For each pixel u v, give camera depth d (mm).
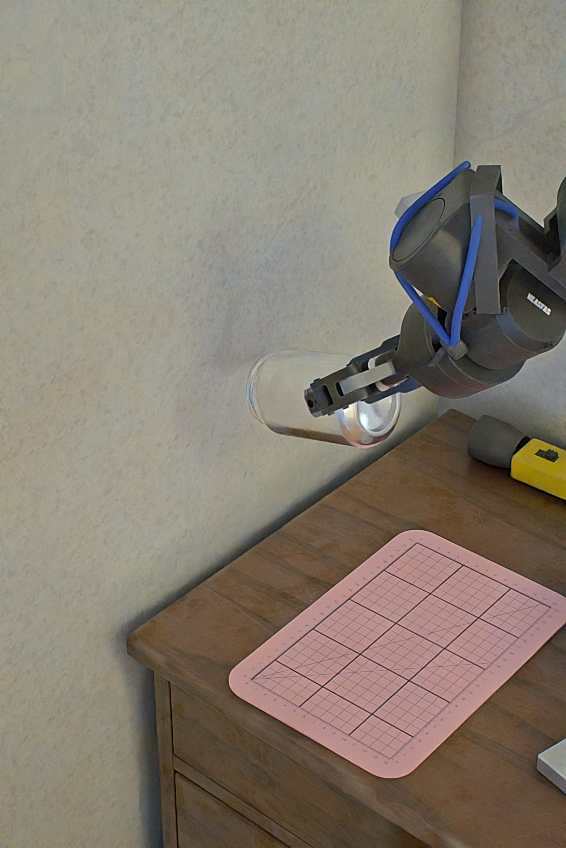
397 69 1526
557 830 1306
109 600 1502
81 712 1533
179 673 1451
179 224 1382
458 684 1430
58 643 1470
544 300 1107
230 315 1478
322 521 1613
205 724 1493
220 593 1529
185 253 1401
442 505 1632
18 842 1535
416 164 1606
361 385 1170
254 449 1582
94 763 1579
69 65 1225
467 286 1071
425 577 1542
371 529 1603
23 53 1188
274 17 1374
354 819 1404
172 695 1509
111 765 1601
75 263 1307
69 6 1204
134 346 1397
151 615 1558
